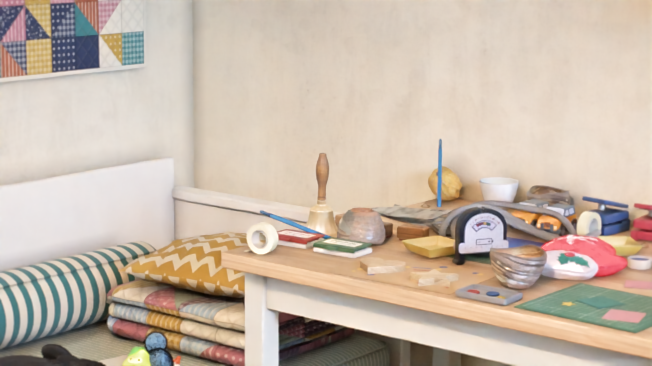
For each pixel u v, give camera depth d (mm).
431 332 2419
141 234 3478
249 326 2668
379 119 3261
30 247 3220
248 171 3536
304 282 2528
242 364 2924
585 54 2912
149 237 3500
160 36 3508
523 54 3003
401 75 3206
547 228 2783
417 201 3225
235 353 2942
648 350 2122
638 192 2879
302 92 3393
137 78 3466
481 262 2576
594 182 2938
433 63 3148
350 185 3340
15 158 3212
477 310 2305
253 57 3475
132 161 3486
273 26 3422
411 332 2445
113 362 2983
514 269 2372
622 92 2871
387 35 3216
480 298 2318
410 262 2569
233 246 3046
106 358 3013
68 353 2881
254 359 2672
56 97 3282
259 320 2650
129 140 3470
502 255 2378
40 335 3088
